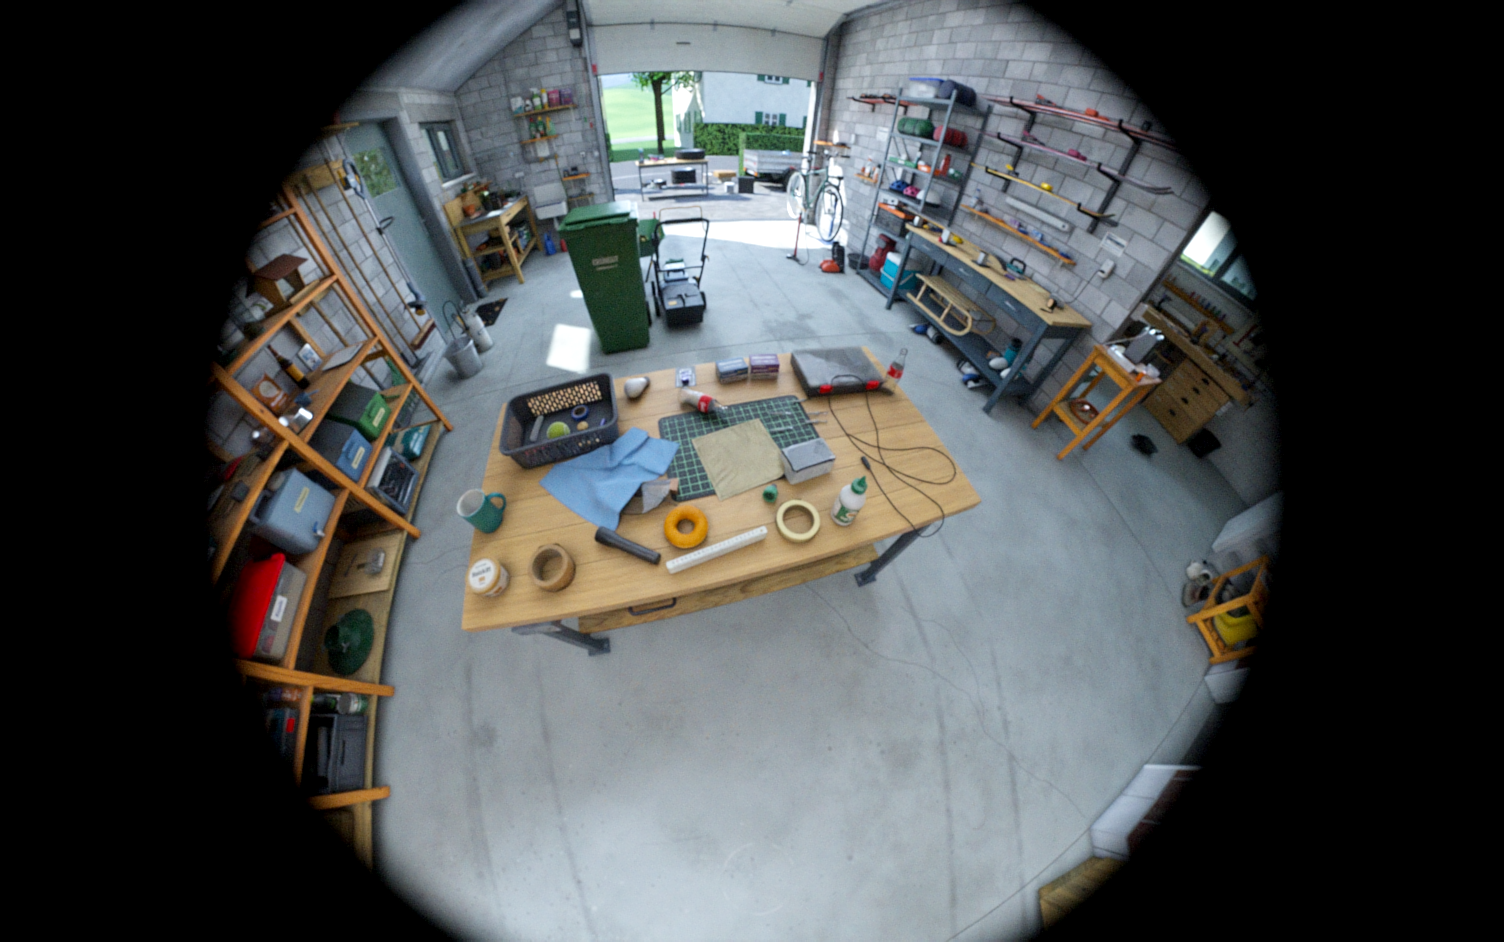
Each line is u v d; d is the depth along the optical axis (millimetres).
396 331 1868
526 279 3410
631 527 763
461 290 2939
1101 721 1018
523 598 644
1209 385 1882
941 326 2560
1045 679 1175
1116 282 1403
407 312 1987
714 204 5557
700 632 1334
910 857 811
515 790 893
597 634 1297
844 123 3355
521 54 2142
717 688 1205
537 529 744
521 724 1045
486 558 630
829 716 1148
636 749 1047
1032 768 953
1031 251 1912
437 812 776
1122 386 1460
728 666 1258
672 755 1045
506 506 774
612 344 2363
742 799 962
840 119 3392
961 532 1649
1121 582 1442
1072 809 818
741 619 1375
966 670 1233
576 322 2735
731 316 2809
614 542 706
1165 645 1184
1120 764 883
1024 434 2144
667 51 2549
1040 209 1712
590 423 946
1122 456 2098
